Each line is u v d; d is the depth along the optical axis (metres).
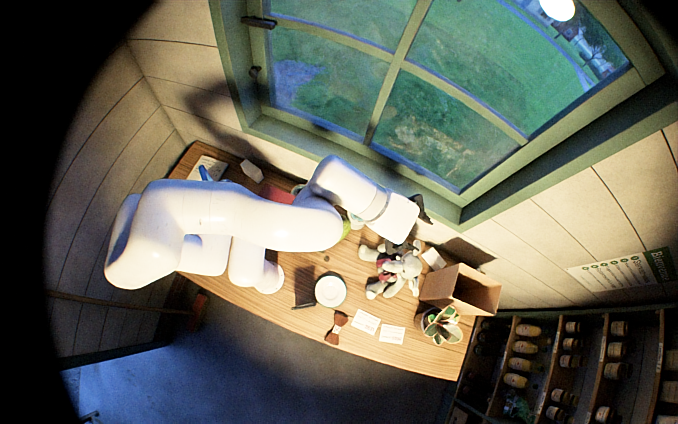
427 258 0.970
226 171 0.761
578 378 1.058
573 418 0.889
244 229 0.274
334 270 0.853
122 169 0.464
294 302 0.778
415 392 1.736
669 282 0.492
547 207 0.524
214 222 0.257
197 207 0.233
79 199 0.295
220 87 0.427
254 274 0.493
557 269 0.797
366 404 1.584
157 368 1.043
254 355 1.383
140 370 0.966
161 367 1.061
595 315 0.937
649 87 0.174
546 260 0.771
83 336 0.373
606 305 0.901
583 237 0.558
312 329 0.781
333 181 0.335
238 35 0.293
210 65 0.349
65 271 0.278
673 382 0.422
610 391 0.768
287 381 1.426
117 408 0.752
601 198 0.404
